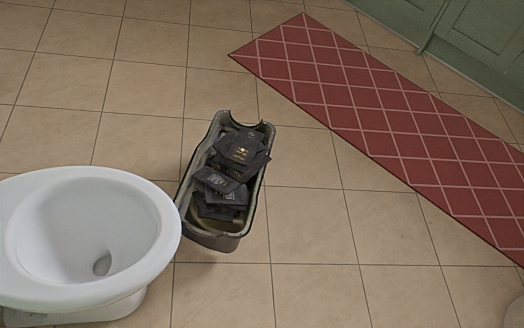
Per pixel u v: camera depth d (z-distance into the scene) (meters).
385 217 1.618
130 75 1.811
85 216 1.118
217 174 1.367
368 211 1.619
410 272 1.495
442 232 1.626
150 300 1.269
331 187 1.655
